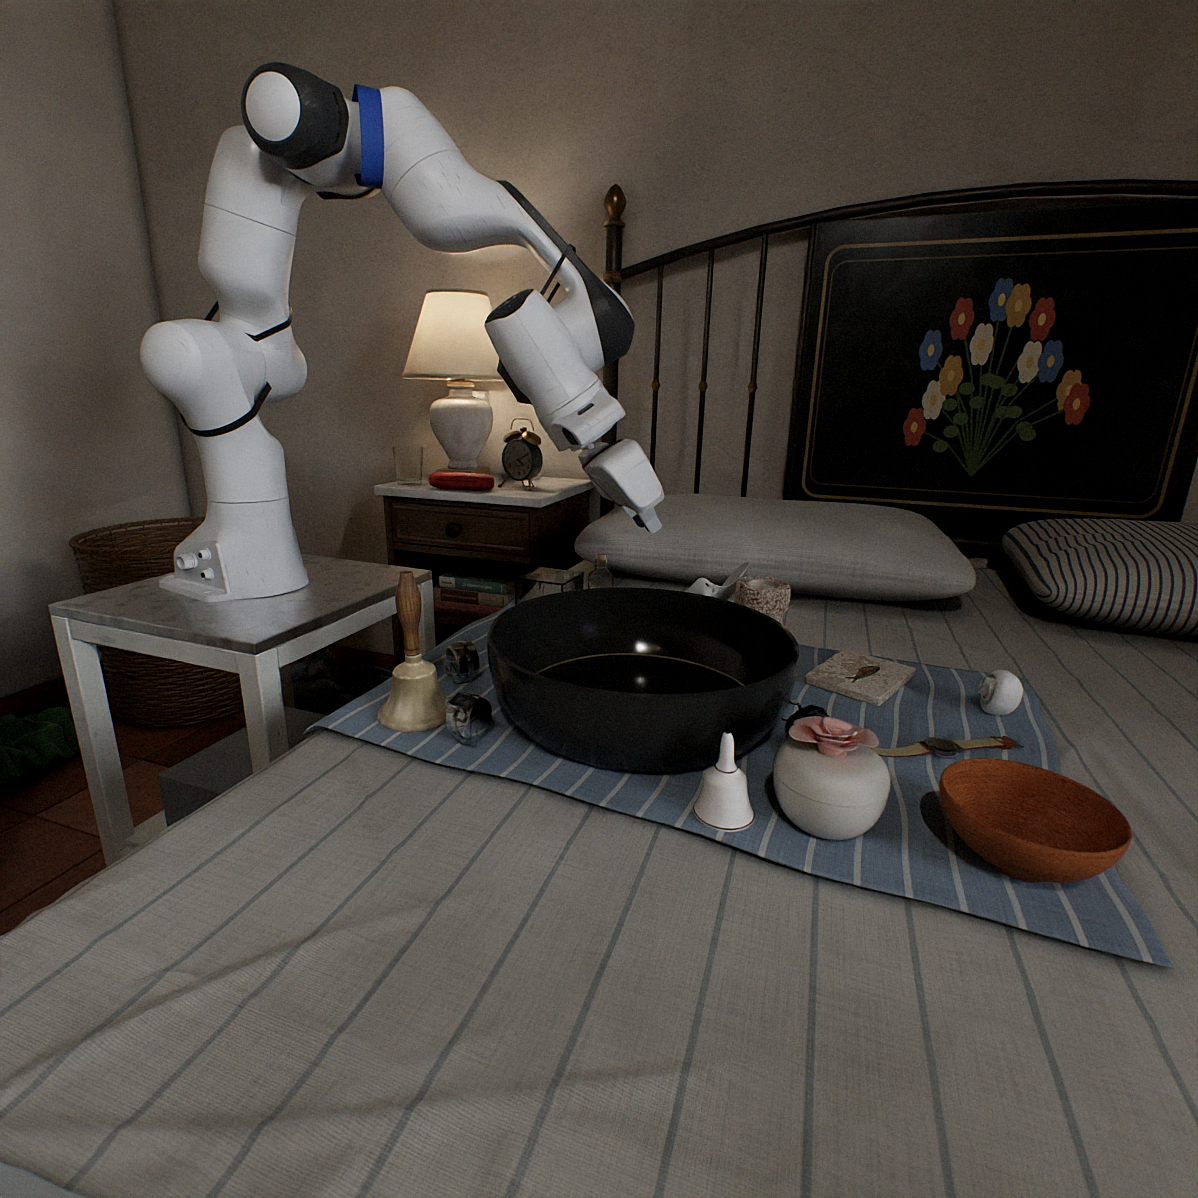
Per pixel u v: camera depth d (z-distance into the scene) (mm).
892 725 711
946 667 867
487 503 1490
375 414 1945
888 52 1332
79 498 1945
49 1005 379
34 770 1586
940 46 1302
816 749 530
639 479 745
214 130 1879
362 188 891
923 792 591
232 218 837
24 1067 344
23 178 1728
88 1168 300
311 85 742
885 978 409
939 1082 345
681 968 411
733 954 423
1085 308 1292
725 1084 342
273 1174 300
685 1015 380
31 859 1324
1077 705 777
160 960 408
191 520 2093
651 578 1283
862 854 508
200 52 1831
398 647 1700
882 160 1381
